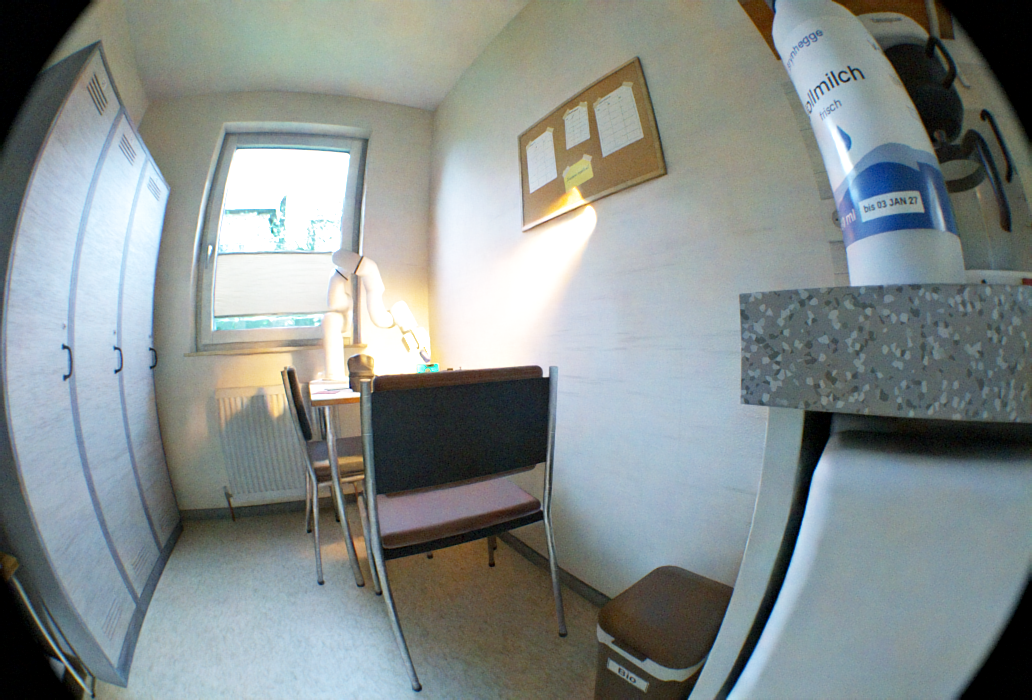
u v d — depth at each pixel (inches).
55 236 9.63
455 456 28.00
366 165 72.18
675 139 26.67
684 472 29.10
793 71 3.56
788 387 3.64
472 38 51.31
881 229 2.89
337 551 49.65
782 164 18.93
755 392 4.05
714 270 25.82
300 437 40.21
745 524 23.50
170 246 45.10
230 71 39.46
